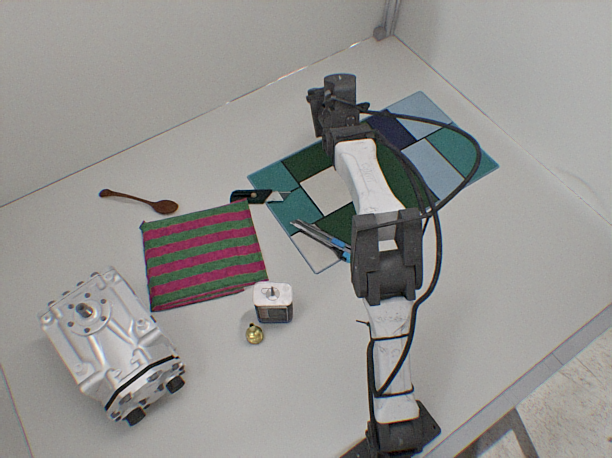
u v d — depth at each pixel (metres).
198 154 1.141
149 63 1.003
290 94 1.245
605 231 1.045
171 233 1.013
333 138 0.758
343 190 1.091
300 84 1.264
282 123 1.194
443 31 1.197
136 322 0.783
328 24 1.225
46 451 0.813
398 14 1.309
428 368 0.891
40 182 1.072
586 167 1.035
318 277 0.982
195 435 0.828
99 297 0.790
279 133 1.177
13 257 0.997
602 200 1.042
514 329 0.931
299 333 0.922
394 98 1.241
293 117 1.204
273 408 0.852
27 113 0.928
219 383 0.873
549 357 0.907
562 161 1.082
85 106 0.992
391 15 1.297
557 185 1.106
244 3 1.028
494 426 1.693
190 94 1.133
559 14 0.916
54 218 1.047
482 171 1.122
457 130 0.744
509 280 0.983
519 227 1.048
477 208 1.072
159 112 1.120
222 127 1.185
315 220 1.049
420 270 0.635
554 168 1.112
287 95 1.243
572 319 0.942
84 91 0.964
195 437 0.826
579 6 0.876
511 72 1.081
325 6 1.171
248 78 1.205
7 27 0.792
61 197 1.075
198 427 0.835
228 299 0.956
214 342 0.911
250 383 0.873
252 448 0.819
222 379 0.876
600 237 1.037
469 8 1.092
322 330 0.925
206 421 0.840
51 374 0.878
